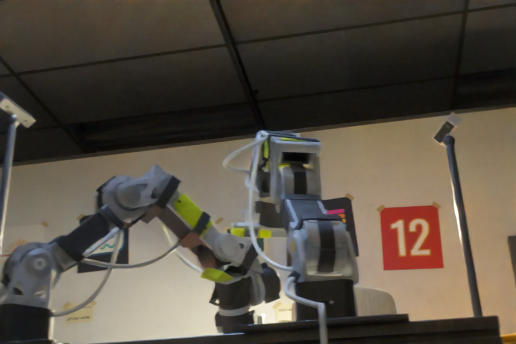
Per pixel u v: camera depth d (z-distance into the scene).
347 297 0.920
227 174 2.780
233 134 4.804
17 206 2.903
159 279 2.651
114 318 2.621
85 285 2.699
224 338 0.877
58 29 3.544
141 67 3.875
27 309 1.001
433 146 2.663
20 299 1.002
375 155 2.693
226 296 1.222
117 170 2.884
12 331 0.975
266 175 1.353
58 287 2.717
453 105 4.360
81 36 3.603
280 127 4.556
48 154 4.801
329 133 2.769
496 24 3.621
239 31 3.607
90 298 1.080
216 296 1.269
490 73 4.044
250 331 0.872
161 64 3.855
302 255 0.957
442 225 2.530
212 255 1.226
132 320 2.604
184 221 1.216
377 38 3.699
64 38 3.614
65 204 2.864
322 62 3.887
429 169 2.628
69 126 4.533
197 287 2.609
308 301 0.850
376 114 4.440
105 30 3.564
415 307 2.429
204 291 2.598
